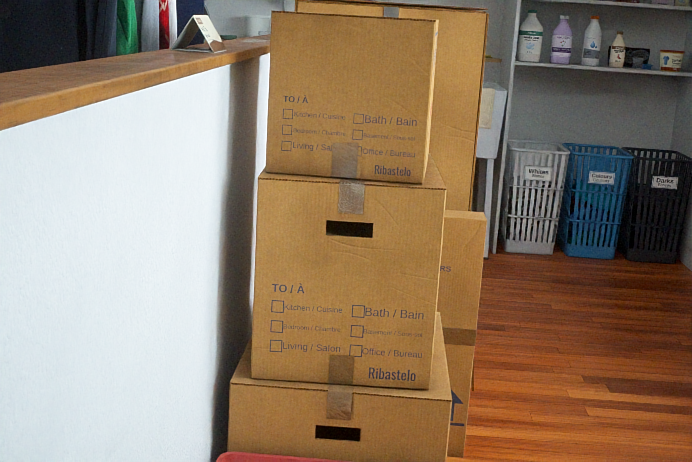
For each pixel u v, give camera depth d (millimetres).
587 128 5337
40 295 875
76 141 945
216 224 1775
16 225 805
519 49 4950
